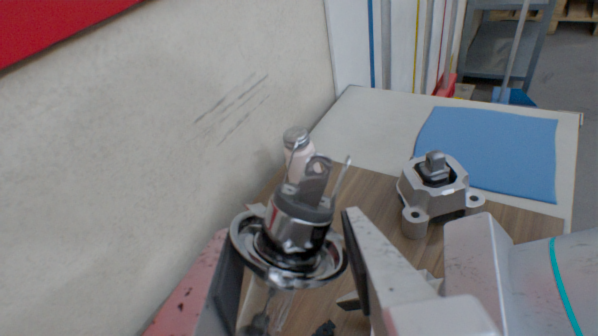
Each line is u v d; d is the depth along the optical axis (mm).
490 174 501
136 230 401
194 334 75
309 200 101
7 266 297
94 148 335
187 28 391
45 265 324
